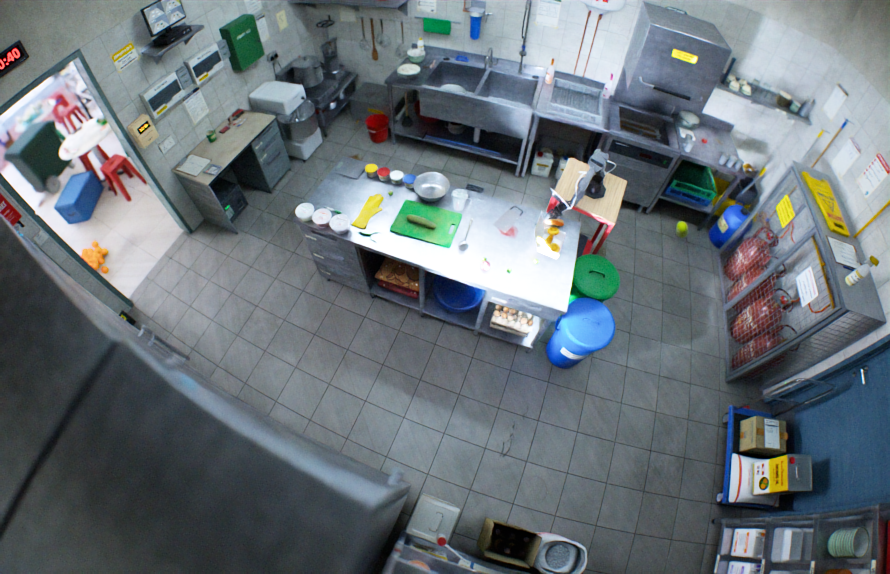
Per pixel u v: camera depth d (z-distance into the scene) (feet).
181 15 8.017
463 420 7.646
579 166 8.612
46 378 2.113
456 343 8.892
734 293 8.694
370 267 8.902
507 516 6.194
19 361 2.167
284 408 7.833
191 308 9.525
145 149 8.818
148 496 1.641
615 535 5.627
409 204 8.018
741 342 8.058
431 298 9.165
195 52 9.389
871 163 5.068
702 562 4.789
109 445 1.815
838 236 5.322
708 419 6.965
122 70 7.417
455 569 4.268
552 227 7.219
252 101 12.046
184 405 2.068
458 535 5.995
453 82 13.005
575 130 12.799
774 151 9.475
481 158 13.284
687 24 7.484
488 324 8.651
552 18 10.234
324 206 8.033
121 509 1.550
